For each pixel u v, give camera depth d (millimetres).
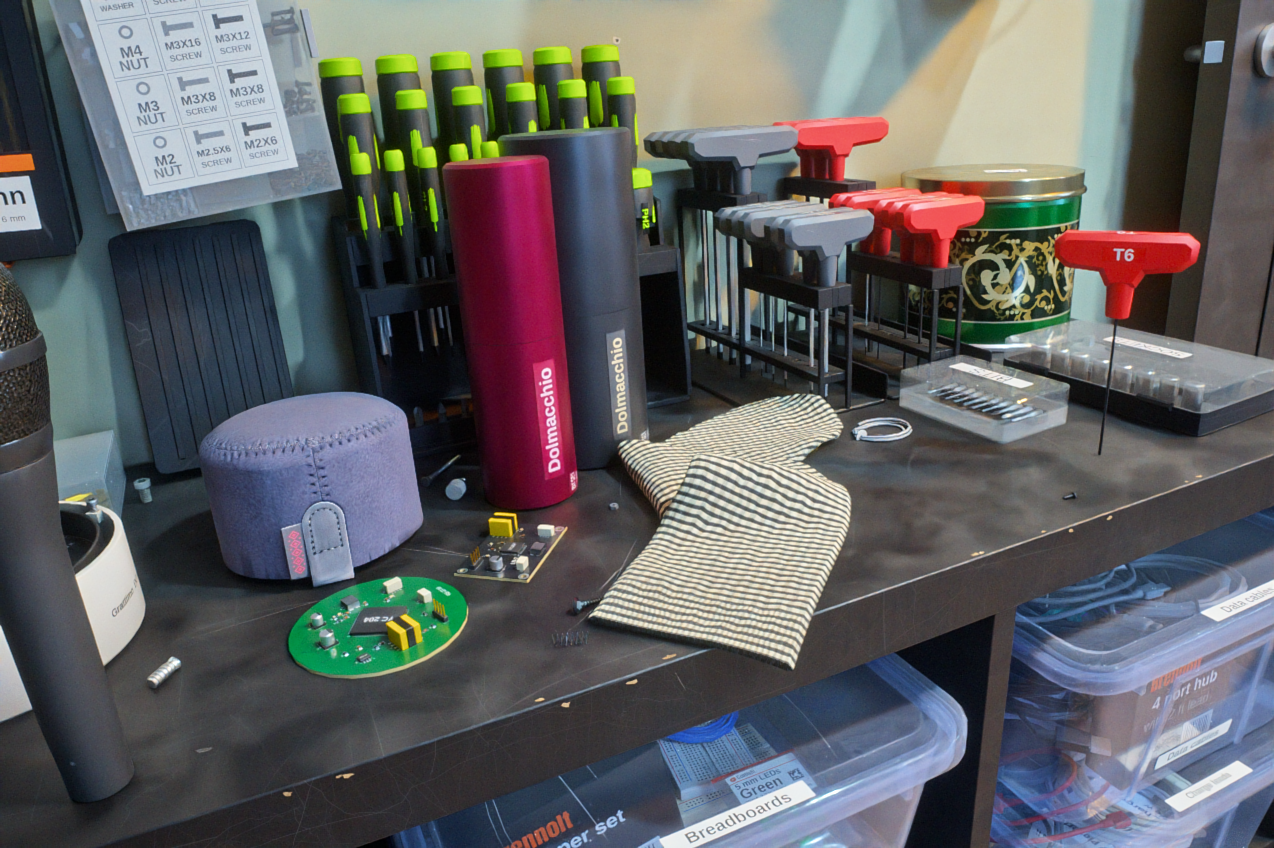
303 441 433
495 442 503
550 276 482
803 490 477
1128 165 975
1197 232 910
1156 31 935
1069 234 501
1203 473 504
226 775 320
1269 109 890
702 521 465
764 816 395
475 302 476
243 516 436
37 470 273
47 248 527
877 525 472
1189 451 534
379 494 455
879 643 421
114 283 600
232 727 346
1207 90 869
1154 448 541
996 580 444
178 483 587
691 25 718
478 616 412
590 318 531
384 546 461
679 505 464
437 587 436
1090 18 891
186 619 424
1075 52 896
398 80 595
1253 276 960
